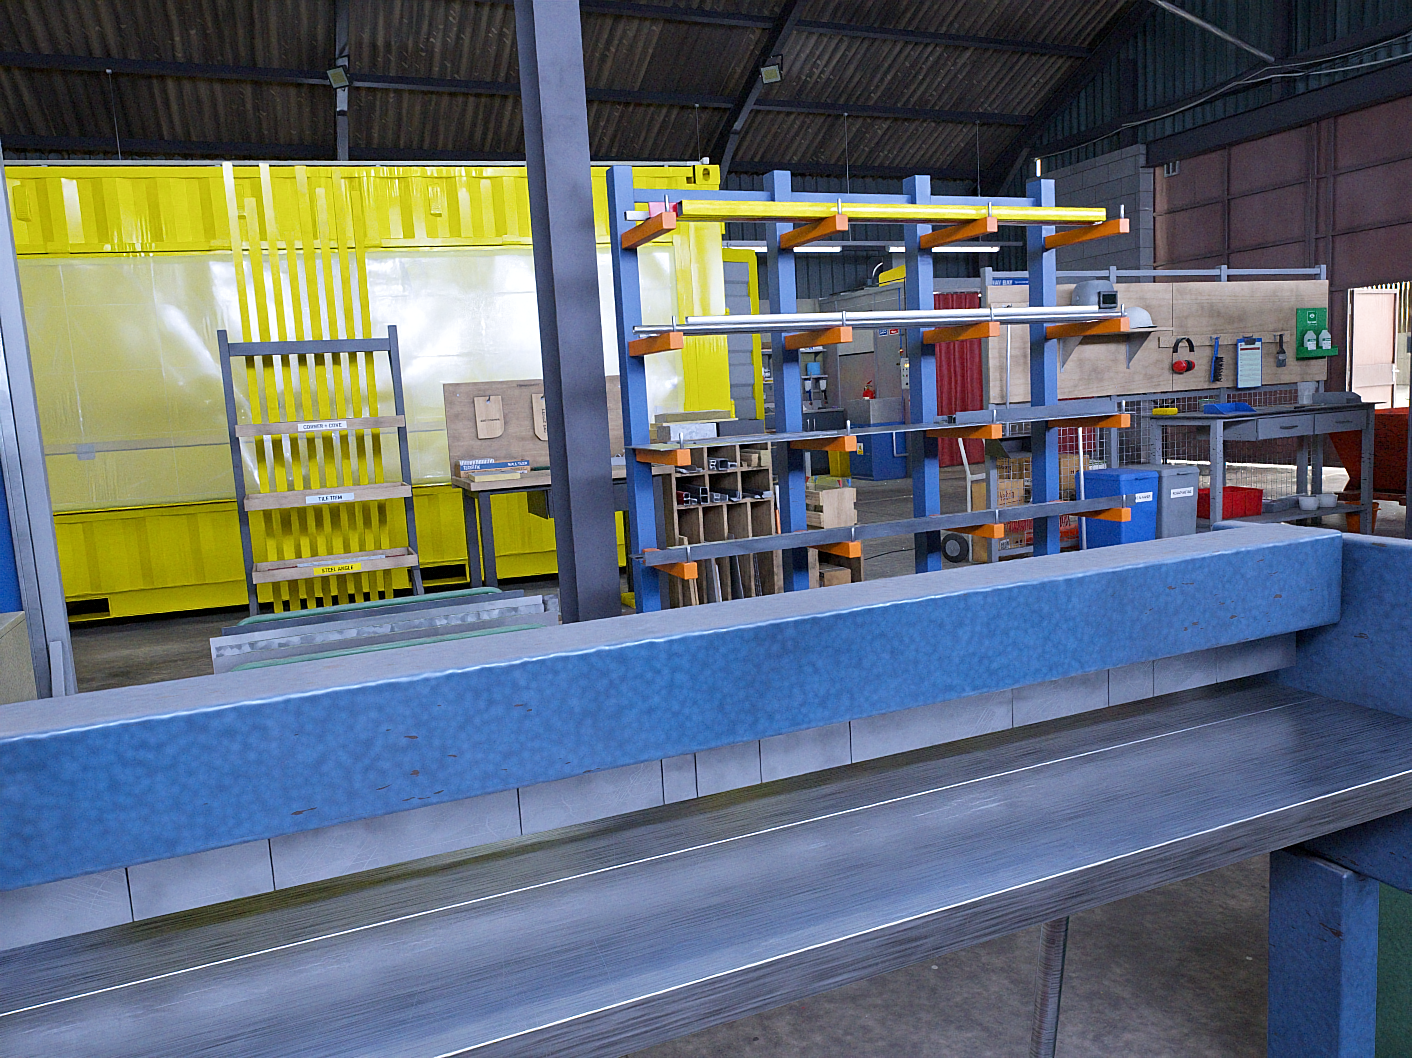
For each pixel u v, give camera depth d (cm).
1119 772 79.3
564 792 68.0
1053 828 70.2
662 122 1270.4
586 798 68.6
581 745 64.4
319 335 498.5
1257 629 87.2
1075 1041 186.1
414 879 68.1
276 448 501.6
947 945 60.8
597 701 64.5
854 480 1300.9
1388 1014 137.6
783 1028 194.8
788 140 1356.2
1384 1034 138.4
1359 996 95.8
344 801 59.1
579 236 329.4
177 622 627.7
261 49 1027.5
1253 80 1103.3
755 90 1189.9
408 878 68.3
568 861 69.4
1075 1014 193.9
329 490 482.0
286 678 60.1
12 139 1057.1
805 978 57.1
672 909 62.1
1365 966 95.7
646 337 295.0
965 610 75.0
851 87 1282.3
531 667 62.7
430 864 70.2
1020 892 62.7
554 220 325.8
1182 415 641.3
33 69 989.1
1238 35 1141.5
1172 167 1251.3
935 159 1473.5
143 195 584.1
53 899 56.9
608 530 342.6
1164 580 82.5
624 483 514.0
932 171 1489.6
